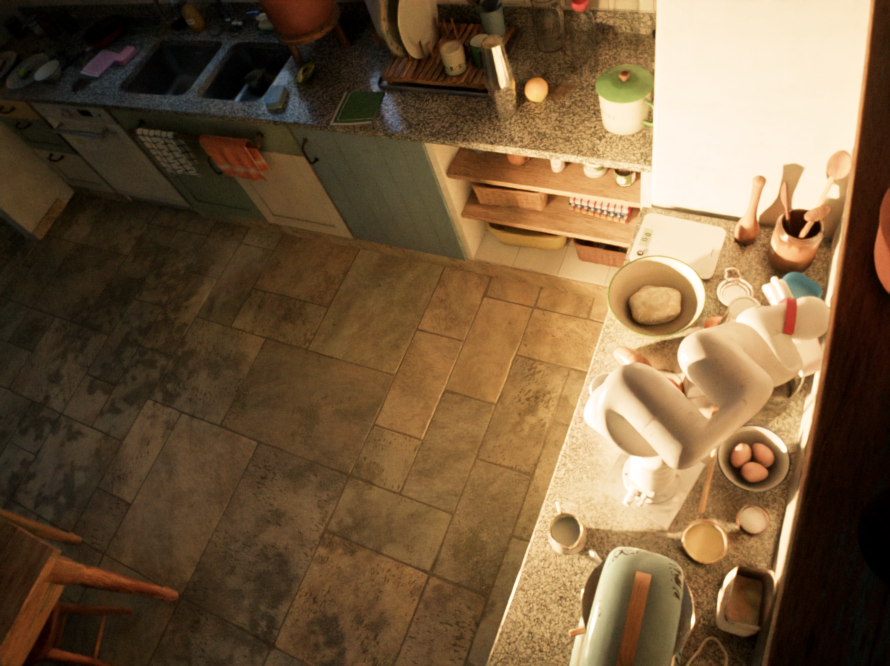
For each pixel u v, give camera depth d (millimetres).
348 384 2808
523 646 1333
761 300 1569
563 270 2683
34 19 3178
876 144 667
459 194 2537
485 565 2304
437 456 2549
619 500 1417
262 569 2499
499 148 2038
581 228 2411
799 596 490
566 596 1360
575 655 1270
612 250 2521
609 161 1897
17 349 3443
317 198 2860
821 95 1275
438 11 2368
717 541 1310
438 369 2734
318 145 2468
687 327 1488
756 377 878
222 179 3045
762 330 1096
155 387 3066
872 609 472
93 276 3563
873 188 643
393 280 3017
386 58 2387
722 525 1349
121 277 3498
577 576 1374
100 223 3774
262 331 3065
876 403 544
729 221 1698
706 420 875
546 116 2042
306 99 2386
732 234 1677
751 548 1313
